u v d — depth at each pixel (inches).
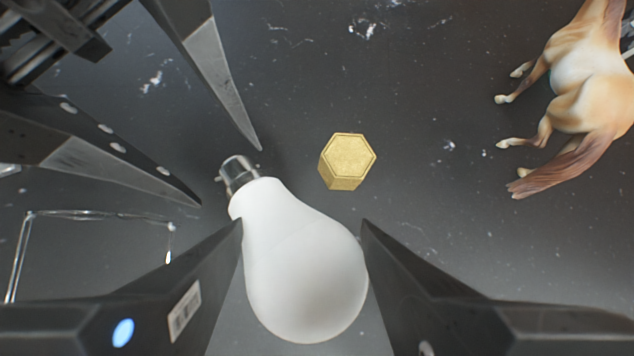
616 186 13.16
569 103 9.64
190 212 11.86
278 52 14.50
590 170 13.34
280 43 14.68
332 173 10.64
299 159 12.80
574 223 12.52
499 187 12.86
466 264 11.76
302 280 3.99
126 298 2.37
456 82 14.48
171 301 2.74
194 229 11.66
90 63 13.77
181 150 12.66
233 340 10.52
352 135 11.18
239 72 14.03
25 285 10.74
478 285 11.54
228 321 10.70
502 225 12.34
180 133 12.90
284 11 15.32
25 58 3.68
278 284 4.06
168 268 3.17
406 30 15.34
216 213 11.90
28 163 3.60
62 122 3.91
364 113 13.68
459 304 2.33
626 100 8.68
